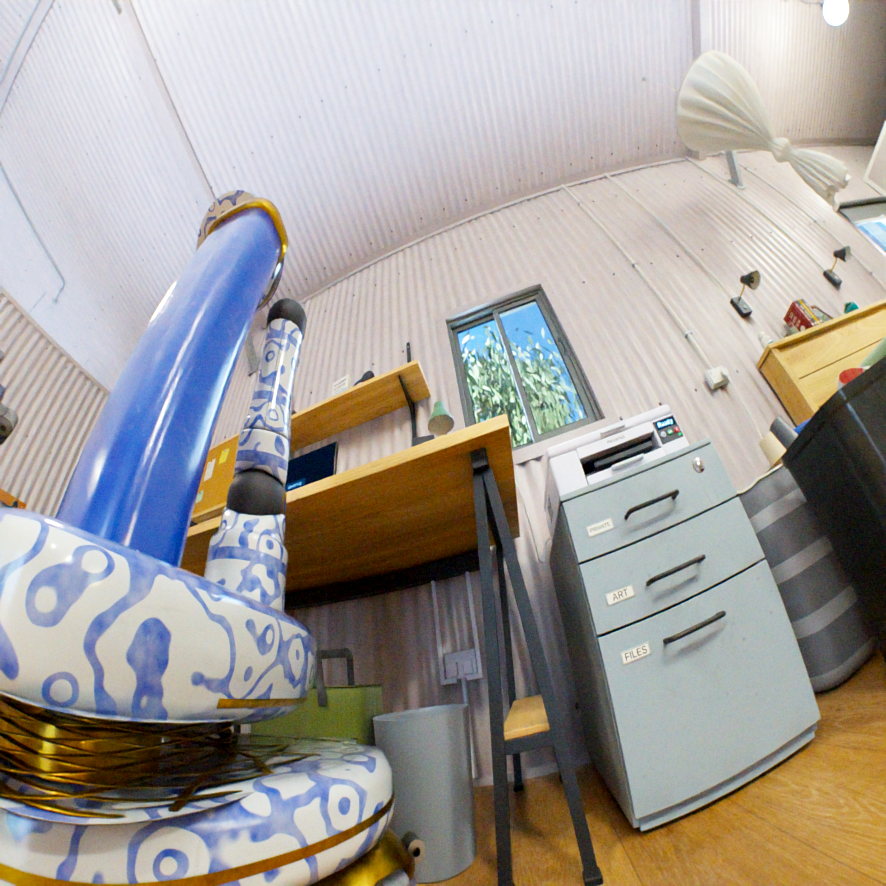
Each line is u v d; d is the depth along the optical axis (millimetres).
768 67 1499
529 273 1933
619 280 1662
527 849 445
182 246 2396
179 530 249
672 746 392
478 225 2469
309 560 1077
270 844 158
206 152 1984
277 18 1531
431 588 1230
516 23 1680
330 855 185
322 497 765
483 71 1885
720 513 530
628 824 408
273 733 589
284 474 514
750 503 641
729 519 517
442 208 2506
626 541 586
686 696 419
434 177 2355
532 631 514
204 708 193
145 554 188
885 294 916
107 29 1176
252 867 140
